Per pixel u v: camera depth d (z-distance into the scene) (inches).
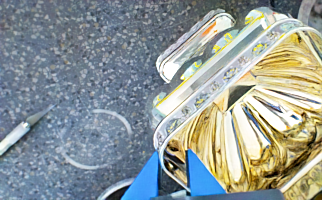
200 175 9.63
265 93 14.14
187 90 10.34
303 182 12.33
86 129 14.63
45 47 12.98
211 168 13.40
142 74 14.51
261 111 14.12
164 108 10.38
